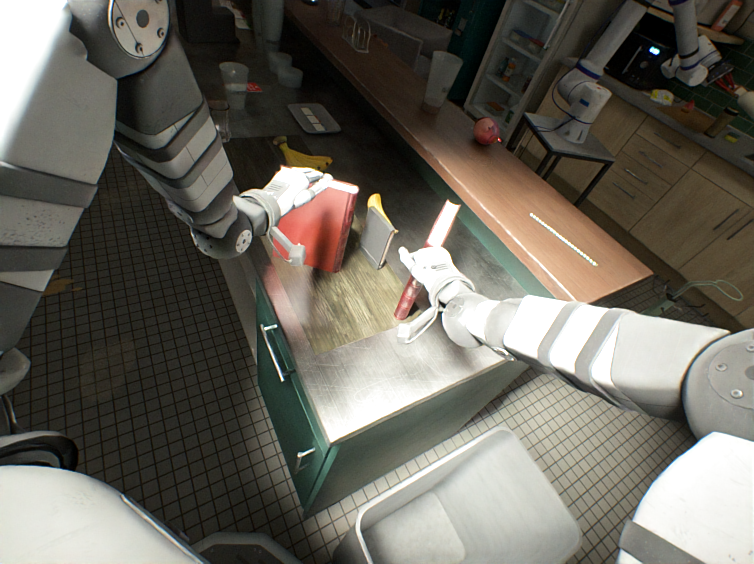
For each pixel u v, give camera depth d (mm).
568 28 2898
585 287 798
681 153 2469
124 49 187
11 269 197
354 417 684
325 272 901
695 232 2502
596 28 3030
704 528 171
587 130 2223
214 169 344
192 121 278
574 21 2863
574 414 1854
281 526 1290
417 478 904
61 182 198
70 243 1857
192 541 1211
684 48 1995
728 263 2392
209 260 1980
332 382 720
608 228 3044
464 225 1158
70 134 191
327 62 1686
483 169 1046
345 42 1493
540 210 968
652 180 2646
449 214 762
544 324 336
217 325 1740
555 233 903
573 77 2213
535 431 1745
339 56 1376
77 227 1930
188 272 1900
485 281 1009
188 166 306
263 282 841
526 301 375
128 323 1650
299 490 1212
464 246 1089
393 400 723
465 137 1158
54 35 162
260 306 1055
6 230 186
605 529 1524
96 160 214
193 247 2014
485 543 1249
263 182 1075
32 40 158
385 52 1522
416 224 1107
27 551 159
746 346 194
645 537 184
